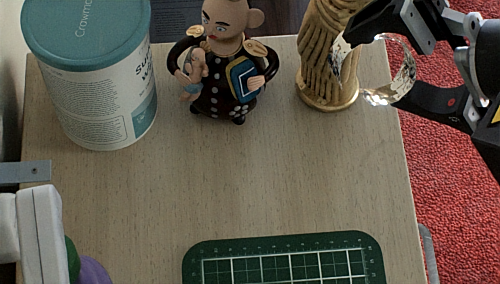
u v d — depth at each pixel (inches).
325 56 32.65
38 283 20.62
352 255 32.29
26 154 34.36
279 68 36.24
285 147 34.52
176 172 34.01
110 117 32.38
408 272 32.09
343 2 29.86
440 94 28.39
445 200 70.69
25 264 20.87
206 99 33.49
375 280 31.83
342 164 34.17
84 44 29.65
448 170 71.95
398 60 77.00
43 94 35.66
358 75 36.08
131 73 30.99
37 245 21.13
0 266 33.59
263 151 34.44
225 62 32.61
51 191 21.95
